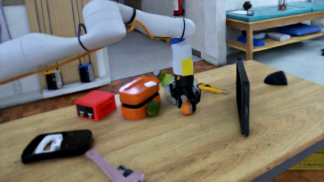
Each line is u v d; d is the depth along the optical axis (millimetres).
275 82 1339
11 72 658
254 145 888
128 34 5980
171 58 4266
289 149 863
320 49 4568
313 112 1083
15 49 646
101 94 1116
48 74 2838
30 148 845
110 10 693
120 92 1046
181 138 935
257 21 3595
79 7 2973
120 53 4591
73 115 1095
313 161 1822
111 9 697
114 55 4487
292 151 861
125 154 855
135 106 1046
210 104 1167
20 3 2690
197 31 4212
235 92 1275
